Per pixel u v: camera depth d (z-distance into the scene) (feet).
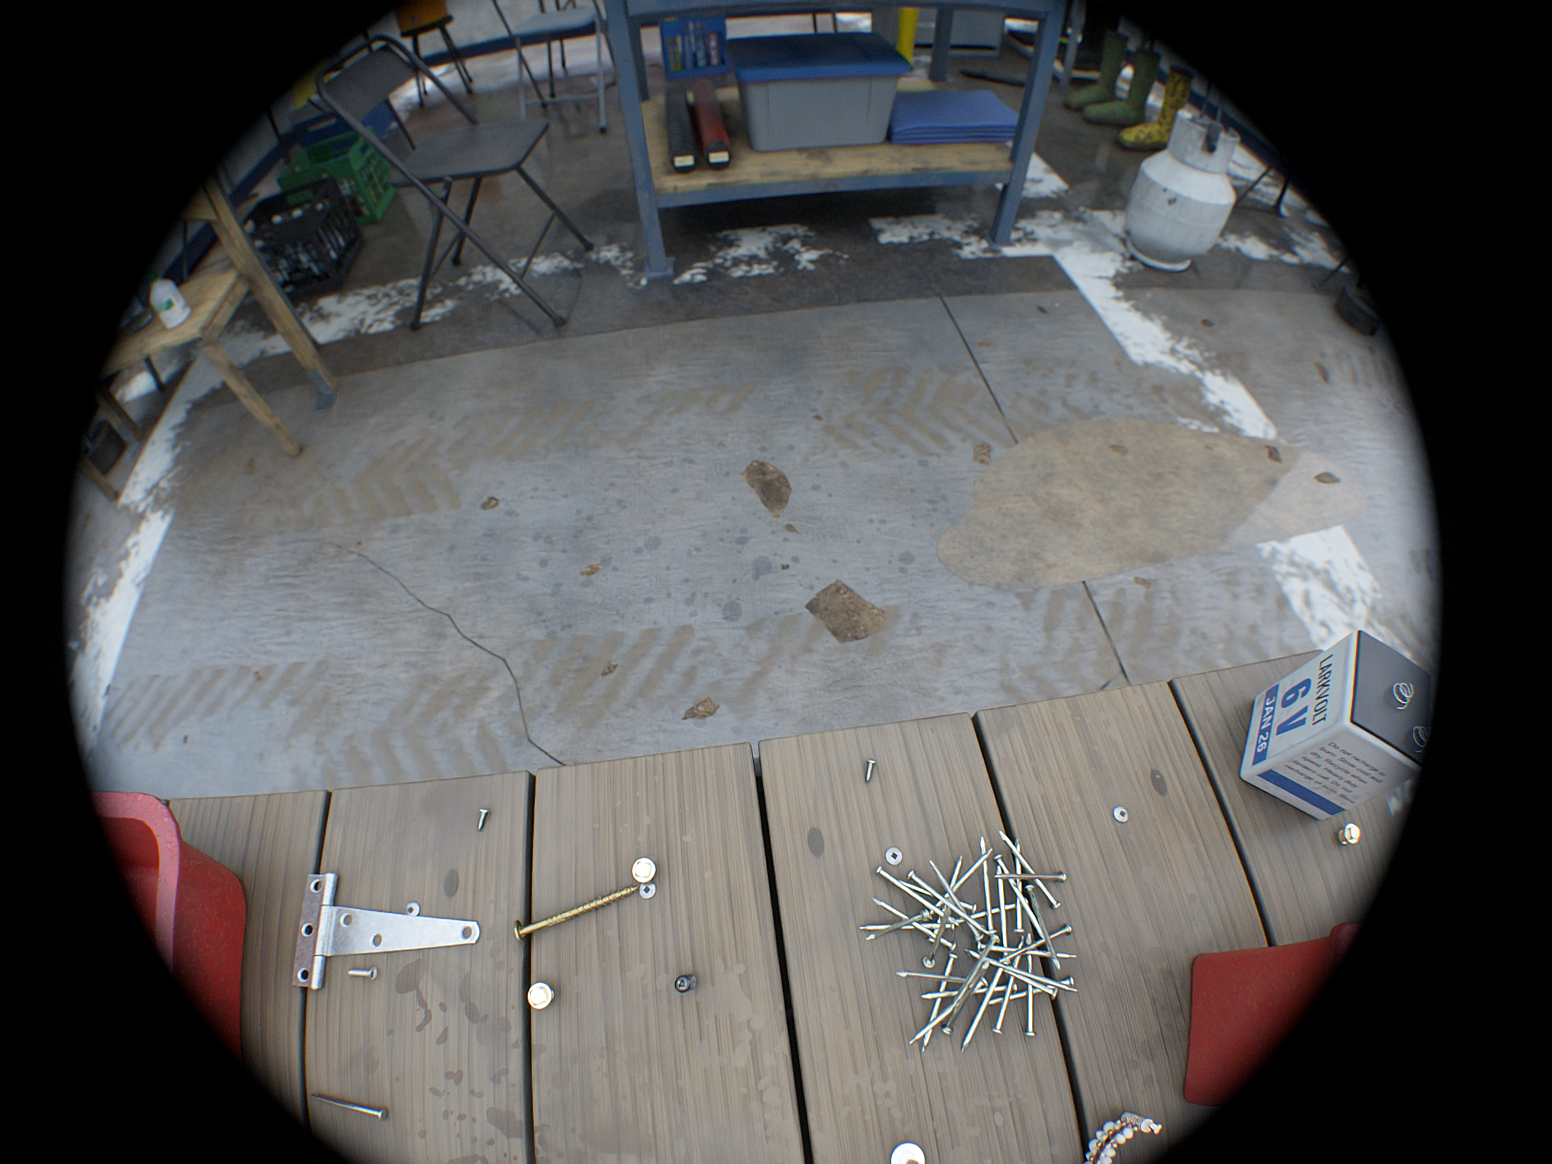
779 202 6.673
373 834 1.162
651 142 5.857
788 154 5.538
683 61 9.143
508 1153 0.874
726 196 5.398
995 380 4.937
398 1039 0.967
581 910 1.065
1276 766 1.040
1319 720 0.945
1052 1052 0.925
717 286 5.796
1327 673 0.981
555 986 1.016
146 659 3.889
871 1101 0.907
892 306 5.517
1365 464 4.376
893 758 1.207
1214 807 1.116
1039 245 6.057
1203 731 1.197
